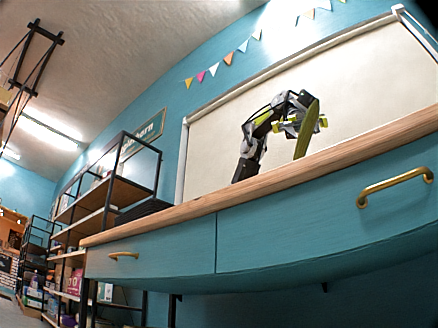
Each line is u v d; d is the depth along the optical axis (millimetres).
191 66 2765
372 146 329
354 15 1327
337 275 617
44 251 4050
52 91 3424
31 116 3904
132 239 760
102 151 2281
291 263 398
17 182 5382
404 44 1027
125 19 2470
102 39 2699
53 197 6025
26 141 4599
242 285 702
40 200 5819
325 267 455
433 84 844
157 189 2239
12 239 6766
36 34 2397
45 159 5268
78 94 3552
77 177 2679
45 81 3209
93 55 2915
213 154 1968
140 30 2637
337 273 572
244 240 476
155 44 2844
